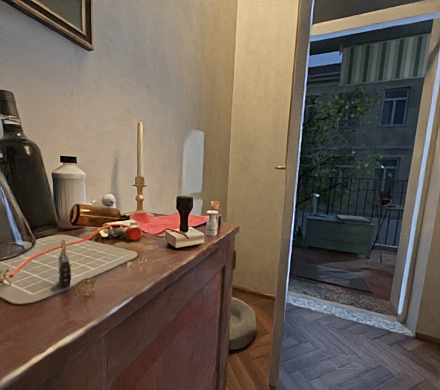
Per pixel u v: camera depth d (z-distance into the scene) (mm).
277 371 975
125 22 722
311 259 2666
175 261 361
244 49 1654
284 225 900
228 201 1826
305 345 1275
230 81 1650
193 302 444
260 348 1236
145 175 877
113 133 717
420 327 1375
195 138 1229
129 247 417
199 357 487
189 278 404
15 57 468
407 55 2802
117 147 737
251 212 1754
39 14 481
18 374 154
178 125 1062
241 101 1701
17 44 469
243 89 1686
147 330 301
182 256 384
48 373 172
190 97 1141
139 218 579
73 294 252
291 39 1517
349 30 1494
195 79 1171
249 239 1783
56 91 548
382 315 1588
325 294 1859
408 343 1331
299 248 3072
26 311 218
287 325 1442
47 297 241
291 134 856
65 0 533
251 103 1671
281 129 1601
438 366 1172
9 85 463
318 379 1061
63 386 195
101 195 696
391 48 2863
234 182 1789
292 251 2929
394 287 1744
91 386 223
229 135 1735
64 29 530
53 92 542
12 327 196
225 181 1745
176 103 1030
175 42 981
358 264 2577
